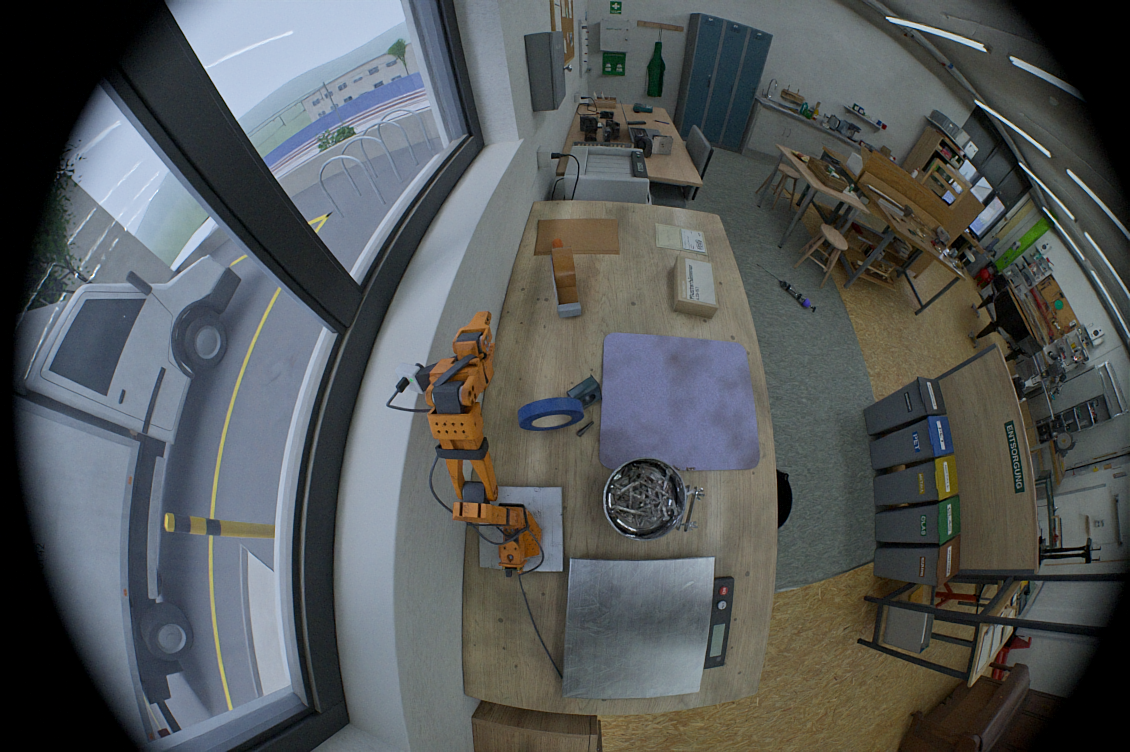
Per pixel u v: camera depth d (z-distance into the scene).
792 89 1.958
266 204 0.149
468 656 0.433
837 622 1.017
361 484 0.321
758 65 1.629
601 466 0.597
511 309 0.744
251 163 0.107
